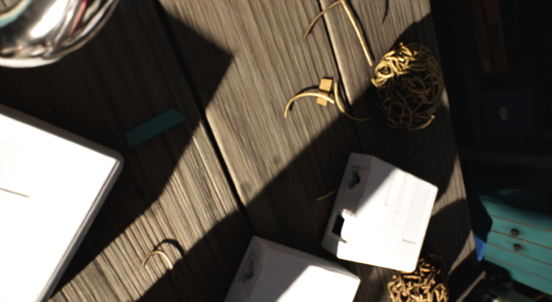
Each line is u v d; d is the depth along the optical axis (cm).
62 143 13.6
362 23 25.7
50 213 13.6
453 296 33.1
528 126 129.7
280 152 22.7
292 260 20.2
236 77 20.5
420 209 26.7
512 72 154.4
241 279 20.7
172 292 19.5
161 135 18.5
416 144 30.4
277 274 19.7
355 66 25.7
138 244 18.3
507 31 143.5
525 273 146.4
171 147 18.8
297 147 23.4
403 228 25.7
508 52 147.1
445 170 33.3
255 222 22.1
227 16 19.9
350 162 25.3
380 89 25.5
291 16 22.3
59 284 16.5
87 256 17.0
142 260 18.5
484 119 144.7
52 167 13.5
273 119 22.2
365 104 26.6
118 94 17.2
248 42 20.8
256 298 19.1
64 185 13.7
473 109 139.3
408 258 26.3
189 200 19.6
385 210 24.4
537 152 124.1
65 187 13.7
